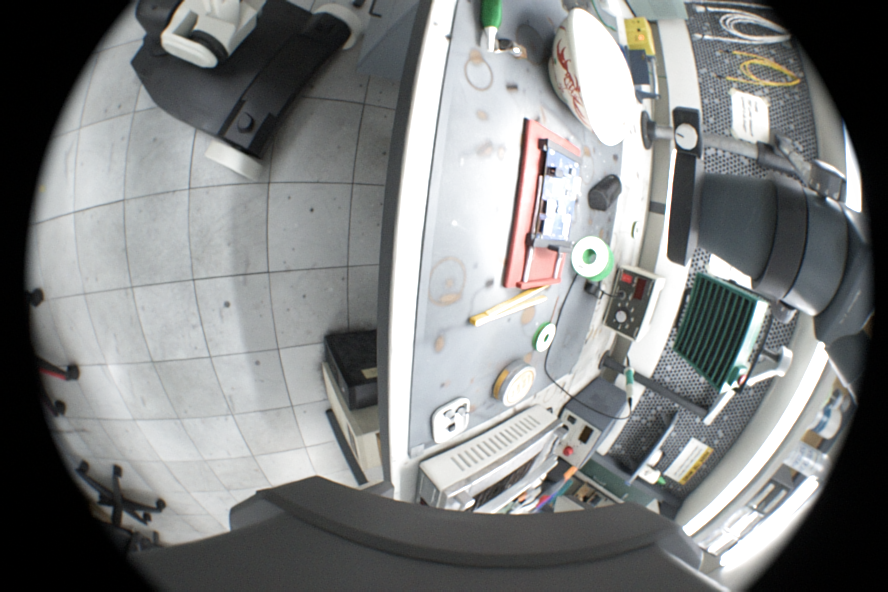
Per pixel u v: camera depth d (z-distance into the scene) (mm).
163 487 500
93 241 266
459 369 277
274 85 452
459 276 236
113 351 375
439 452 318
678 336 333
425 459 306
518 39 184
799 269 53
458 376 280
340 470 1229
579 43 200
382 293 219
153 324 514
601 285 448
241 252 701
